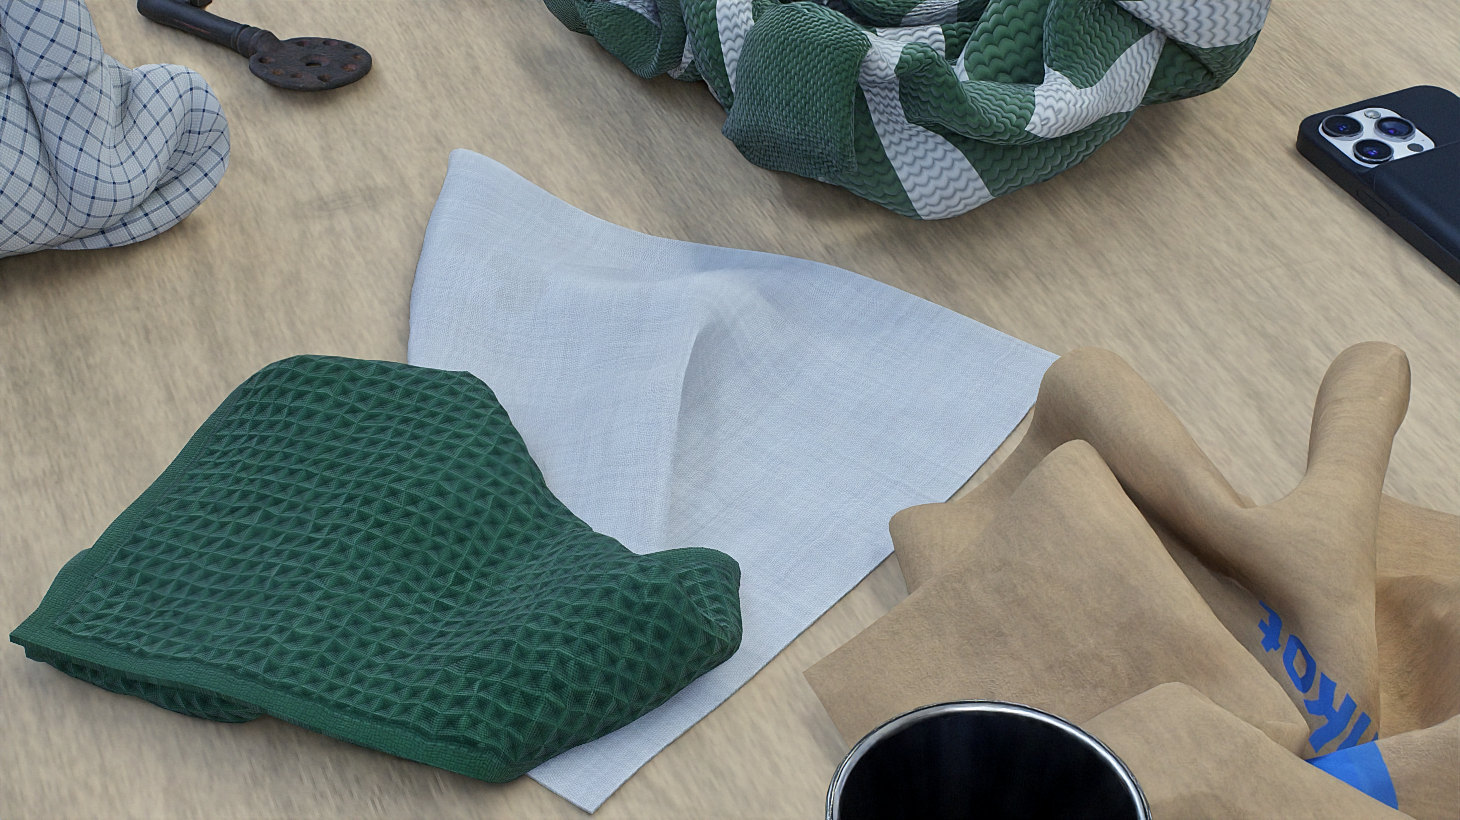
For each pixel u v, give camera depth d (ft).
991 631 1.994
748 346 2.401
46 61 2.395
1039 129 2.495
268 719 2.051
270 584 2.083
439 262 2.476
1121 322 2.499
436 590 2.084
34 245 2.479
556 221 2.590
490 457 2.182
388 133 2.774
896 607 2.050
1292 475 2.309
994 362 2.437
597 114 2.809
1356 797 1.635
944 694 1.990
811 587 2.176
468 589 2.093
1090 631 1.944
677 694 2.071
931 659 2.010
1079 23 2.543
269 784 1.994
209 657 2.018
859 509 2.260
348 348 2.457
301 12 2.991
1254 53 2.926
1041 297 2.532
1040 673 1.961
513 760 1.964
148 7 2.946
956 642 2.007
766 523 2.243
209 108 2.555
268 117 2.800
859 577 2.187
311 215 2.643
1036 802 1.470
